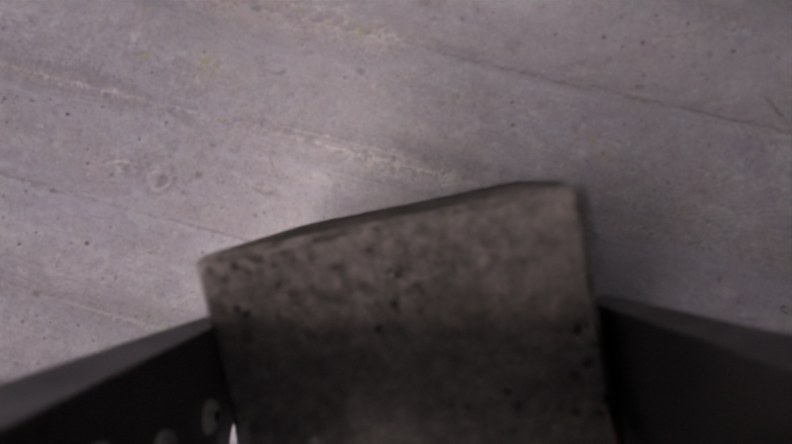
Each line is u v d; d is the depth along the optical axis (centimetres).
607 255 15.8
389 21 15.9
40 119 17.3
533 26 15.4
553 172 15.8
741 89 15.0
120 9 16.7
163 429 7.5
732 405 6.1
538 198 9.0
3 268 18.0
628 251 15.7
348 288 9.5
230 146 16.7
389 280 9.4
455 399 9.4
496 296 9.2
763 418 5.6
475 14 15.6
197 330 9.3
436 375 9.4
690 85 15.1
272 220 16.8
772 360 5.6
